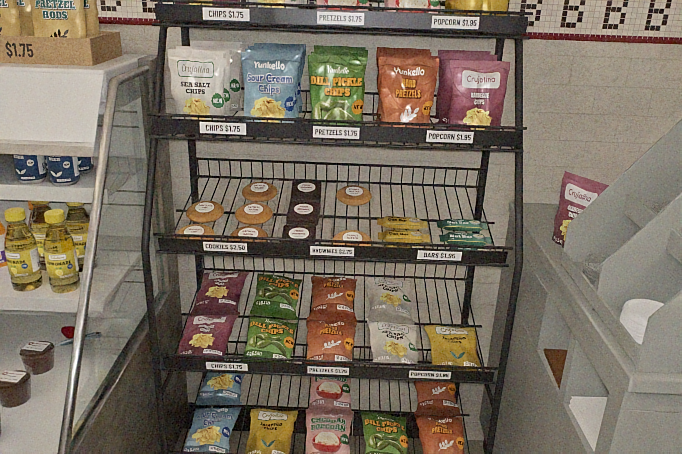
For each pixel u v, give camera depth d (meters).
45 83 1.321
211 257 1.856
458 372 1.458
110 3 1.582
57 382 1.523
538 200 1.761
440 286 1.874
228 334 1.543
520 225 1.326
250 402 2.058
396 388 2.022
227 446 1.612
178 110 1.377
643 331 1.042
